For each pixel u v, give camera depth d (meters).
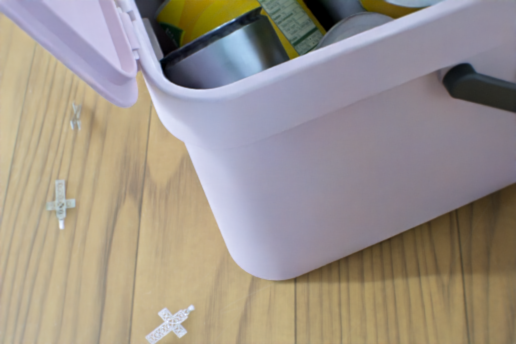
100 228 0.528
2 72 0.611
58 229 0.532
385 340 0.462
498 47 0.370
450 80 0.363
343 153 0.394
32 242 0.530
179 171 0.541
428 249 0.486
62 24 0.275
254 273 0.482
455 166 0.446
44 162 0.561
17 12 0.256
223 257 0.504
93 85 0.291
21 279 0.517
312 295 0.483
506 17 0.344
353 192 0.427
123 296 0.501
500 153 0.453
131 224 0.526
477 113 0.410
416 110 0.387
